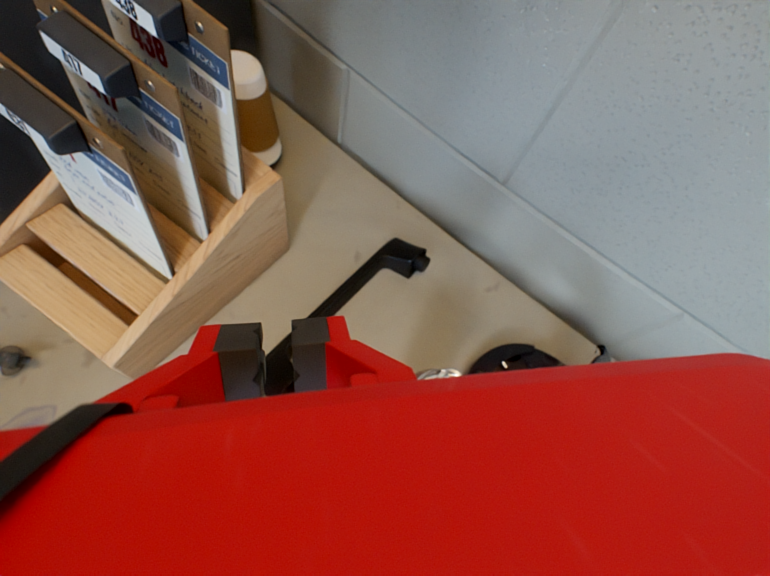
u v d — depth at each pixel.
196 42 0.252
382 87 0.426
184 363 0.088
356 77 0.441
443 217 0.499
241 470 0.051
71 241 0.342
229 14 0.439
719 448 0.058
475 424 0.060
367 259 0.463
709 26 0.251
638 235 0.360
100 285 0.345
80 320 0.334
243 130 0.426
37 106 0.233
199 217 0.323
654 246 0.358
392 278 0.459
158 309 0.325
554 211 0.394
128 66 0.237
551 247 0.426
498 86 0.348
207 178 0.355
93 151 0.250
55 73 0.352
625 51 0.281
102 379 0.367
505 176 0.404
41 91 0.237
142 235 0.306
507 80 0.340
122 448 0.054
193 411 0.062
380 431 0.057
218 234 0.330
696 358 0.080
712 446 0.058
